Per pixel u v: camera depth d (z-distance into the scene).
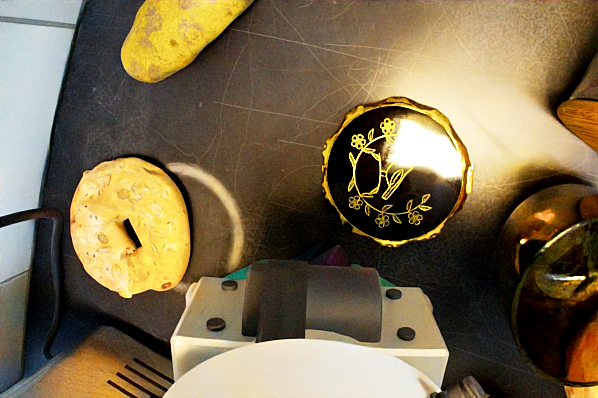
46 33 0.274
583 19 0.210
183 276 0.314
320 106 0.263
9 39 0.247
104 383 0.273
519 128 0.233
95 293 0.343
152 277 0.292
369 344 0.142
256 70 0.270
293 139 0.272
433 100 0.244
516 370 0.260
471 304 0.260
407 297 0.171
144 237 0.287
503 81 0.231
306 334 0.133
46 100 0.303
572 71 0.218
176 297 0.320
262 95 0.272
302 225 0.281
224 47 0.272
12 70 0.261
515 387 0.262
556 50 0.218
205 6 0.237
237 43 0.269
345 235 0.275
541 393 0.257
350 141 0.249
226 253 0.300
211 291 0.171
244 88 0.274
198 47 0.254
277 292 0.144
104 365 0.287
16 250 0.333
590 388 0.217
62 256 0.345
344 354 0.103
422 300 0.169
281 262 0.159
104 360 0.291
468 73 0.236
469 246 0.254
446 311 0.266
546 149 0.231
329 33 0.253
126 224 0.320
